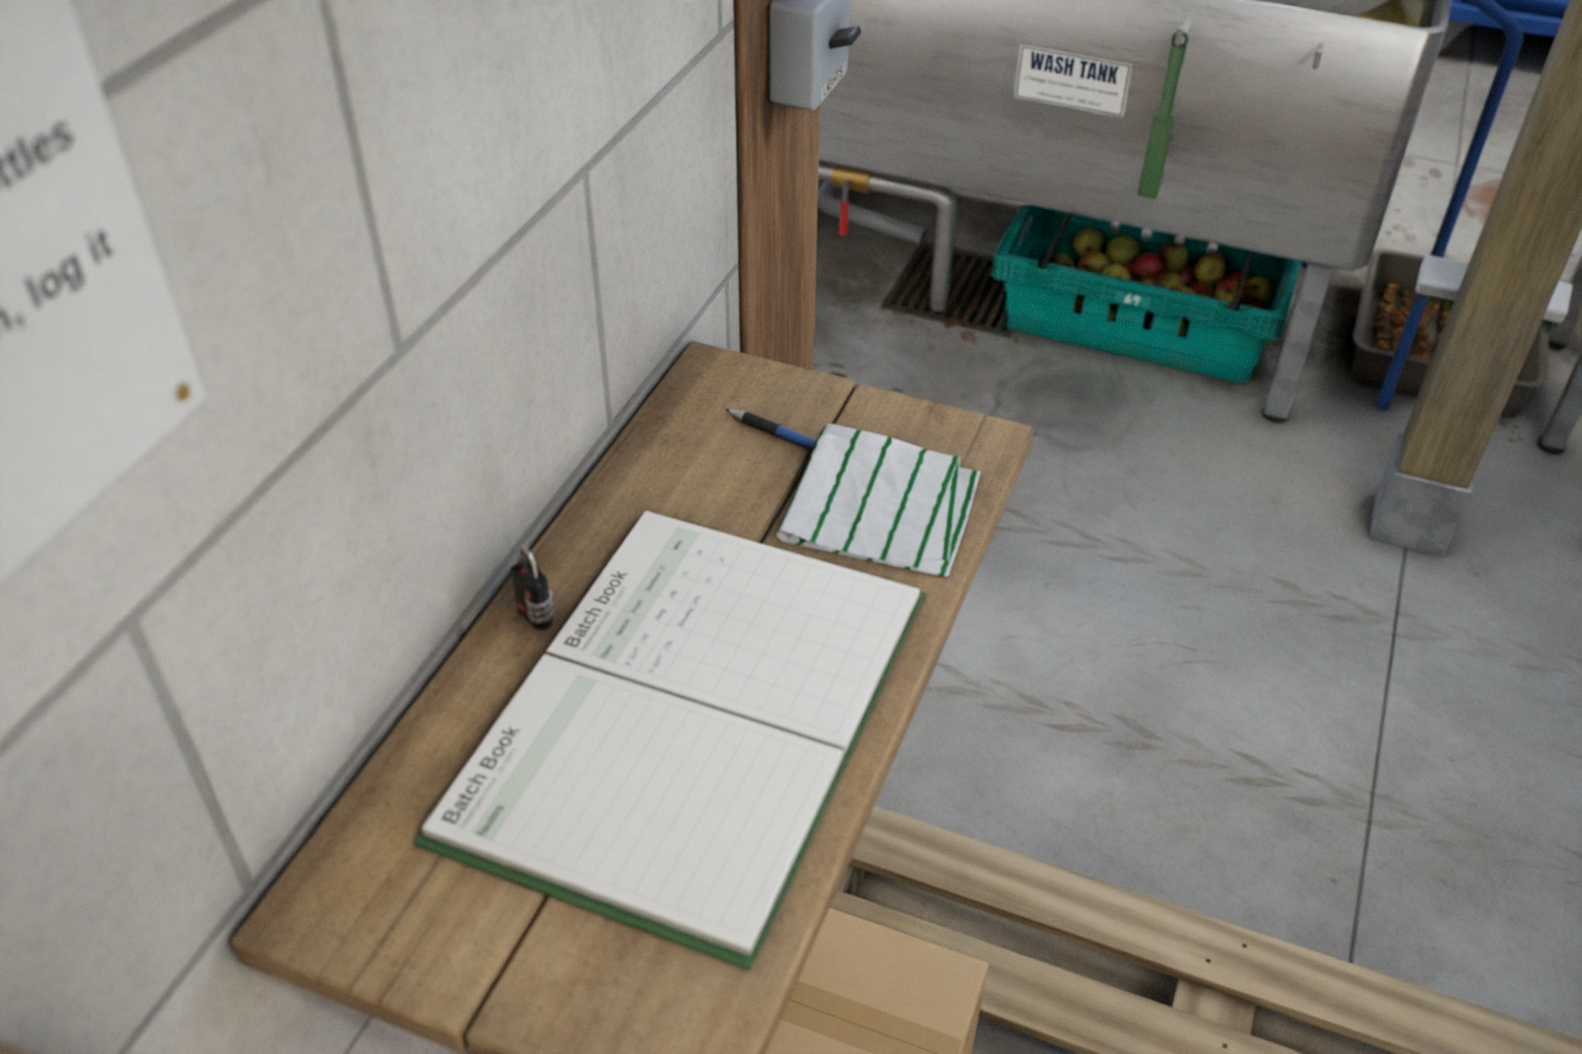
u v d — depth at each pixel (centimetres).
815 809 86.7
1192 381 303.4
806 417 115.5
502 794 87.2
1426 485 256.9
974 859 199.5
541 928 81.9
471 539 96.8
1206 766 230.2
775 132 129.4
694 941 81.0
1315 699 240.5
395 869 84.6
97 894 70.5
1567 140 211.8
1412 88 238.1
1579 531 270.8
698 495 108.7
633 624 97.5
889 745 91.6
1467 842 220.1
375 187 76.5
